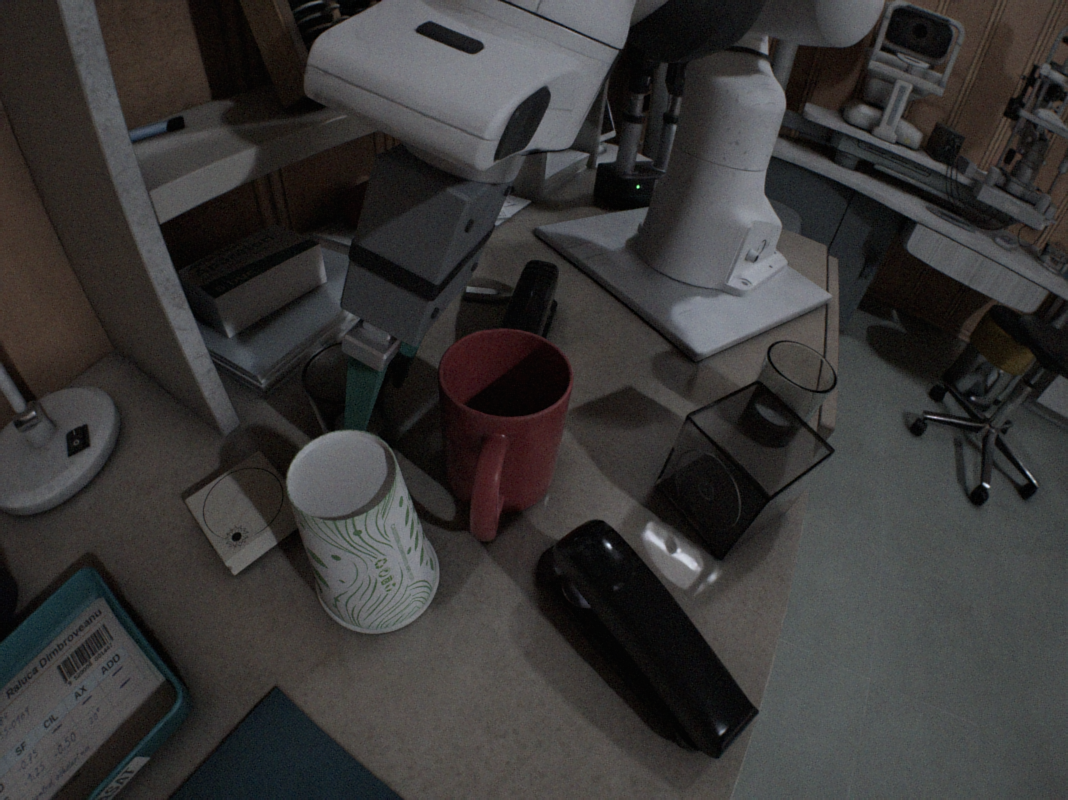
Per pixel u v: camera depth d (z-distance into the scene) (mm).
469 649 272
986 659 915
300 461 229
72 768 186
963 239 1243
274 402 396
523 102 128
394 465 232
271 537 297
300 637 267
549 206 693
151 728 212
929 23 1084
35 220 316
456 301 508
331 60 115
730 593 302
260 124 325
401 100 117
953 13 1216
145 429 366
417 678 258
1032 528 1200
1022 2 1037
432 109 118
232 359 396
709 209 489
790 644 984
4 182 278
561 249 586
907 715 844
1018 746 748
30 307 342
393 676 257
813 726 850
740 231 493
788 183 1605
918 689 884
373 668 260
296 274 445
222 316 397
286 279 438
